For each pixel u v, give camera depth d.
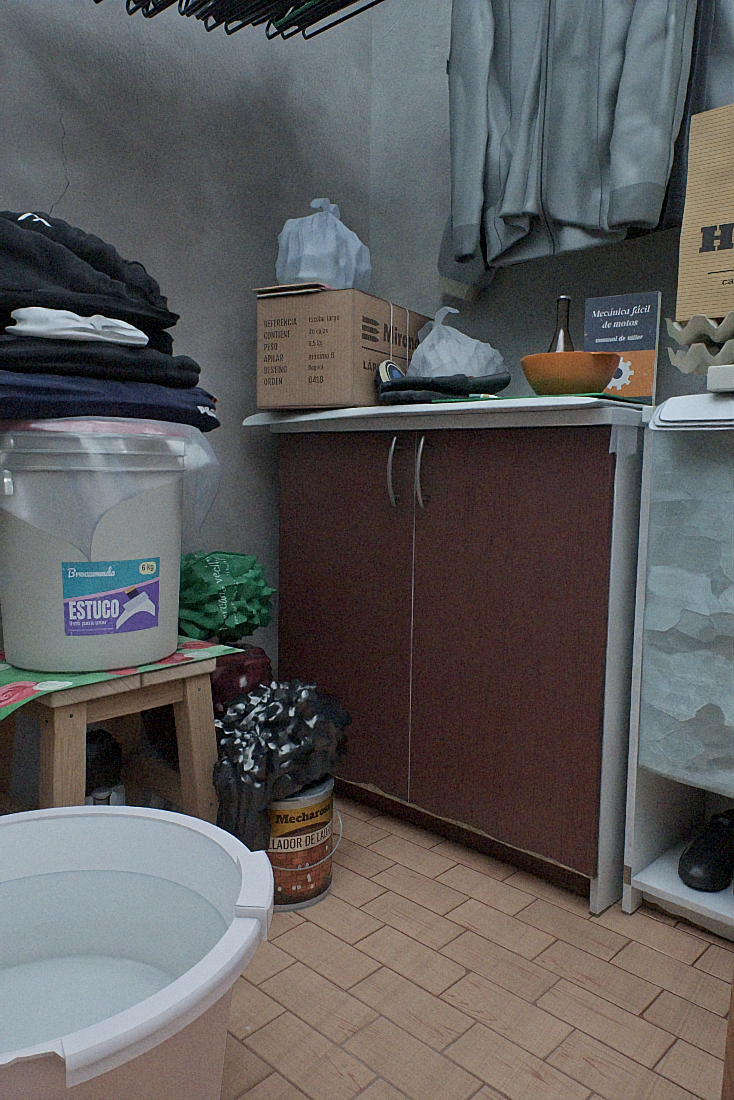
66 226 1.169
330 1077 1.001
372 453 1.614
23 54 1.440
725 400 1.154
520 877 1.483
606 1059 1.040
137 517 1.205
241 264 1.810
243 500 1.866
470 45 1.572
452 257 1.841
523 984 1.182
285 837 1.344
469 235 1.607
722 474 1.186
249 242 1.821
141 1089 0.718
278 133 1.856
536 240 1.572
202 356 1.754
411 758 1.597
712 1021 1.117
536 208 1.513
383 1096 0.973
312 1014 1.111
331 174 1.982
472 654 1.477
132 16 1.580
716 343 1.293
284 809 1.339
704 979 1.205
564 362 1.358
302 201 1.923
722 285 1.205
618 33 1.381
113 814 1.064
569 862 1.368
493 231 1.613
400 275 2.027
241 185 1.793
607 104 1.409
